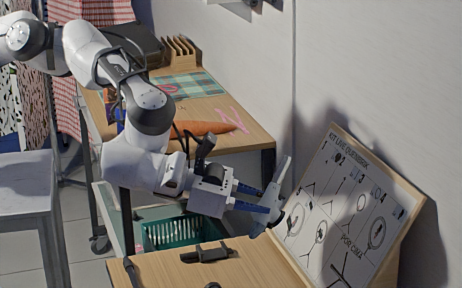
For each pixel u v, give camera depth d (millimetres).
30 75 3547
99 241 3379
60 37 1748
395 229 1528
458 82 1354
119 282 1757
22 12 1848
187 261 1837
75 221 3708
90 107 2682
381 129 1675
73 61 1712
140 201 2327
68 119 3738
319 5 1896
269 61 2317
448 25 1357
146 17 4117
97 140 2690
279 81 2259
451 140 1406
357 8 1698
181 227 2810
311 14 1954
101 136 2434
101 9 3701
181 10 3316
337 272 1643
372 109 1703
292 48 2092
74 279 3228
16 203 1988
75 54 1708
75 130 3698
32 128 3574
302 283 1735
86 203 3883
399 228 1519
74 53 1710
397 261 1589
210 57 2966
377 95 1669
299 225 1836
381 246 1547
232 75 2715
